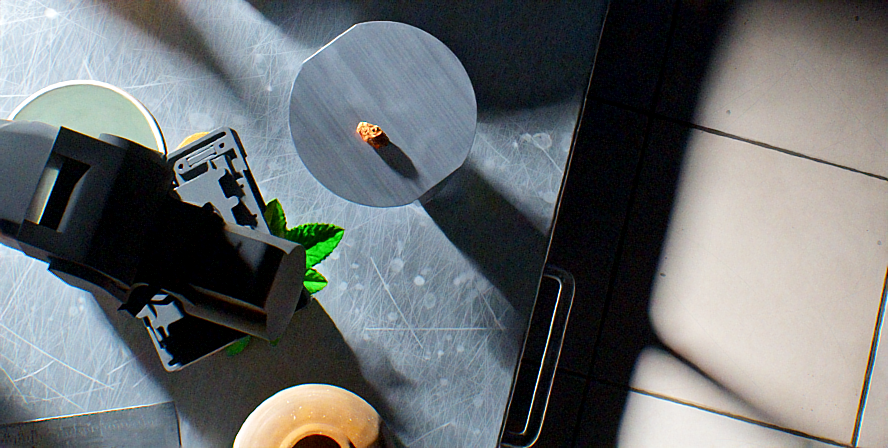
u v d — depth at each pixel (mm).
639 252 2540
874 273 2561
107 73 1618
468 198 1620
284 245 1194
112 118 1578
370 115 1560
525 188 1626
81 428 1549
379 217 1610
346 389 1576
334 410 1495
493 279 1607
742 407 2506
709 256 2547
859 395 2522
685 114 2588
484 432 1577
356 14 1648
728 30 2620
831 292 2550
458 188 1621
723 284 2540
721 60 2609
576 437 2479
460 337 1593
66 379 1558
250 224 1301
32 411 1550
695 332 2523
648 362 2509
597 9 1667
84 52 1620
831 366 2528
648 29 2610
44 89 1521
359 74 1567
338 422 1490
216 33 1633
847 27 2636
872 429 2514
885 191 2588
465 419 1578
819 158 2590
